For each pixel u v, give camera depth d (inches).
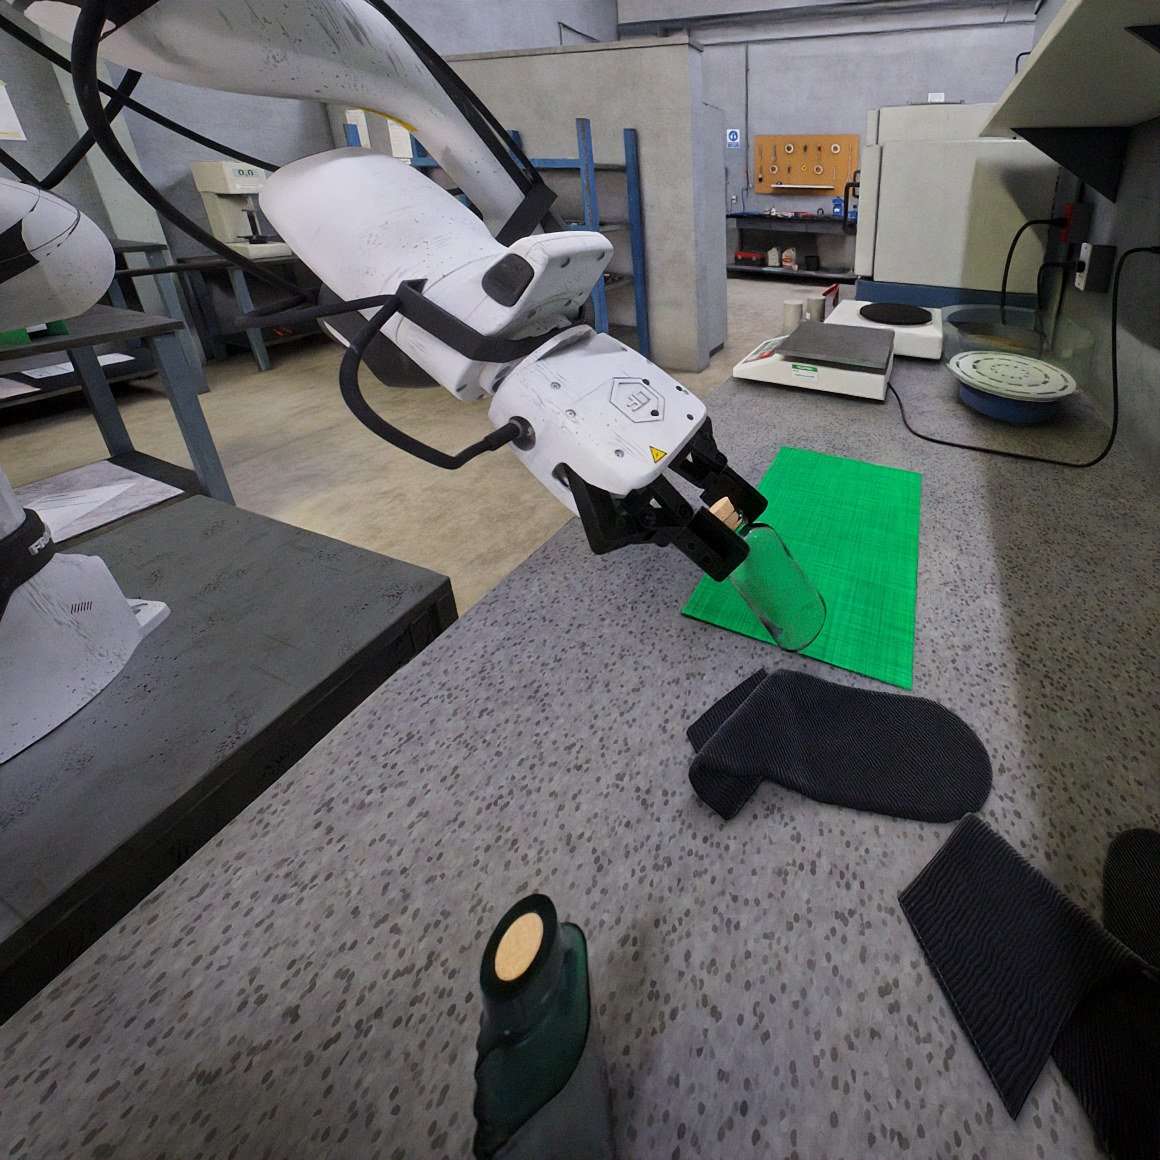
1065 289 45.49
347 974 8.37
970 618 15.73
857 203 236.15
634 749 11.82
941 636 15.07
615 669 13.76
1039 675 13.92
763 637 14.79
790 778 11.05
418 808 10.60
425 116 11.83
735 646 14.55
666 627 15.11
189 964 8.42
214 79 8.99
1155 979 8.15
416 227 10.05
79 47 7.46
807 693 12.90
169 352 54.51
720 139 121.69
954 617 15.75
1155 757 11.96
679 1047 7.74
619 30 244.68
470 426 90.00
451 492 70.81
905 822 10.59
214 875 9.50
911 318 41.72
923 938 8.85
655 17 244.68
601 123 109.16
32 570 12.25
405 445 7.72
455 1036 7.79
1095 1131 7.14
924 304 49.89
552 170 116.82
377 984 8.27
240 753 12.02
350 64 10.09
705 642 14.65
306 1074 7.42
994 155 44.30
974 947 8.74
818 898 9.42
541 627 15.00
